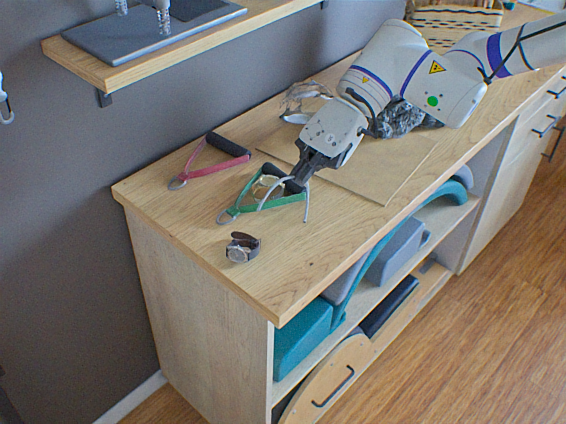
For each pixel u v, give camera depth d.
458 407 1.735
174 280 1.255
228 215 1.126
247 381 1.246
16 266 1.126
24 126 0.986
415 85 0.975
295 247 1.059
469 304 2.045
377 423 1.696
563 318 1.995
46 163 1.061
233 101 1.387
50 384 1.389
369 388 1.787
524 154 1.911
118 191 1.182
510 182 1.961
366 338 1.616
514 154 1.791
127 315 1.491
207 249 1.054
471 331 1.954
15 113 0.961
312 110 1.418
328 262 1.030
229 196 1.170
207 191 1.182
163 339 1.549
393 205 1.151
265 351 1.093
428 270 2.054
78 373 1.453
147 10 0.994
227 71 1.316
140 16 0.974
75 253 1.235
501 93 1.499
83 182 1.153
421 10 1.429
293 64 1.497
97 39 0.904
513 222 2.379
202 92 1.288
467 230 1.929
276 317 0.942
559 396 1.761
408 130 1.332
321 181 1.209
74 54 0.889
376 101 0.995
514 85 1.533
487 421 1.699
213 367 1.364
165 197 1.167
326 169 1.234
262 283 0.992
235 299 1.071
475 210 1.861
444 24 1.448
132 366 1.631
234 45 1.290
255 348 1.121
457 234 1.971
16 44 0.901
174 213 1.130
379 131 1.294
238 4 1.045
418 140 1.321
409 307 1.823
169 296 1.333
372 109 0.956
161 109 1.218
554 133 2.898
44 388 1.379
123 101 1.128
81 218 1.198
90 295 1.340
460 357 1.873
